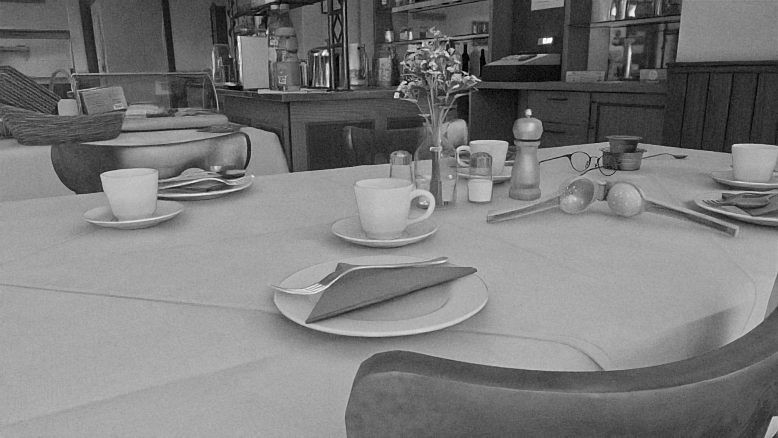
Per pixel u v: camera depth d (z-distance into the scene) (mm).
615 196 858
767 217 801
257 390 415
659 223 849
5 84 1766
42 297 593
